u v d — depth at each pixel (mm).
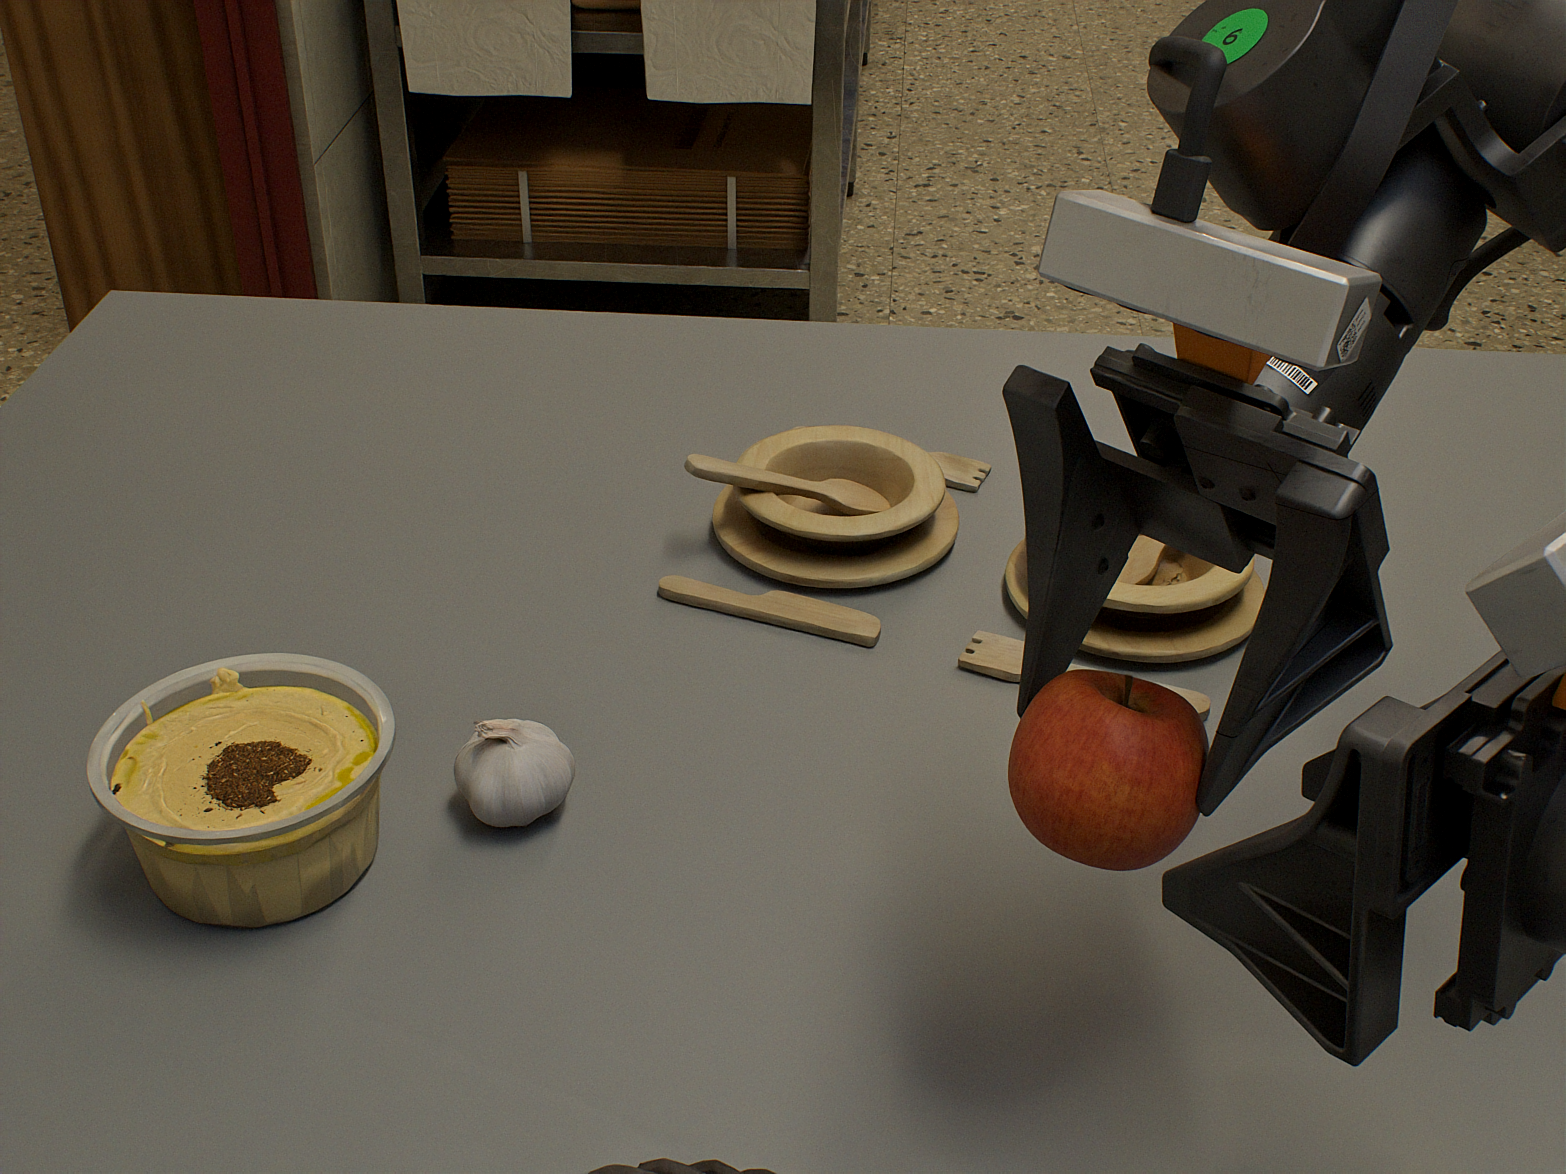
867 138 3620
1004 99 3821
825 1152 647
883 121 3704
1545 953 478
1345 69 528
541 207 2639
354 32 2513
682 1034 693
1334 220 546
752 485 953
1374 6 525
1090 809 560
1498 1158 647
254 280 2448
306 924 741
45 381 1137
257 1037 690
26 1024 695
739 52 2379
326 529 994
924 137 3627
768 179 2597
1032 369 556
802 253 2642
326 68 2400
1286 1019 701
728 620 924
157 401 1116
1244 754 571
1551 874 445
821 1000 708
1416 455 1071
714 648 903
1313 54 519
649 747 838
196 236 2617
